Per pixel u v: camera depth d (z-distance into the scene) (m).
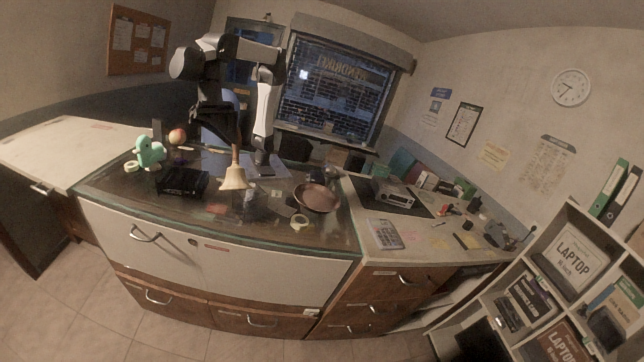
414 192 1.081
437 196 1.147
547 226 0.585
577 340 0.325
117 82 1.042
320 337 0.894
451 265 0.612
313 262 0.529
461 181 1.511
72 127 0.562
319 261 0.529
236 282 0.566
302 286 0.596
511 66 1.108
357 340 1.053
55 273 0.542
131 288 0.584
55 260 0.596
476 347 0.790
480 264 0.664
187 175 0.535
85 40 0.580
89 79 0.750
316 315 0.733
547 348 0.458
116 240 0.445
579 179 0.606
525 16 0.772
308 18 2.096
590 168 0.537
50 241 0.583
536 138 0.929
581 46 0.479
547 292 0.614
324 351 0.947
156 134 0.701
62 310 0.432
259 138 0.702
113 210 0.386
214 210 0.723
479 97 1.493
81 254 0.766
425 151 2.270
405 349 1.028
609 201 0.352
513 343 0.560
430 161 2.149
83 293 0.598
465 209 1.108
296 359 0.865
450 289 1.035
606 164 0.436
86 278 0.678
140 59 1.198
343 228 0.757
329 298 0.662
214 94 0.365
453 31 1.698
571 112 0.651
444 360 0.888
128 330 0.616
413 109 2.658
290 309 0.695
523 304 0.733
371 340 1.067
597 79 0.432
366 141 3.516
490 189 1.304
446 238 0.731
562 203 0.527
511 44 1.069
